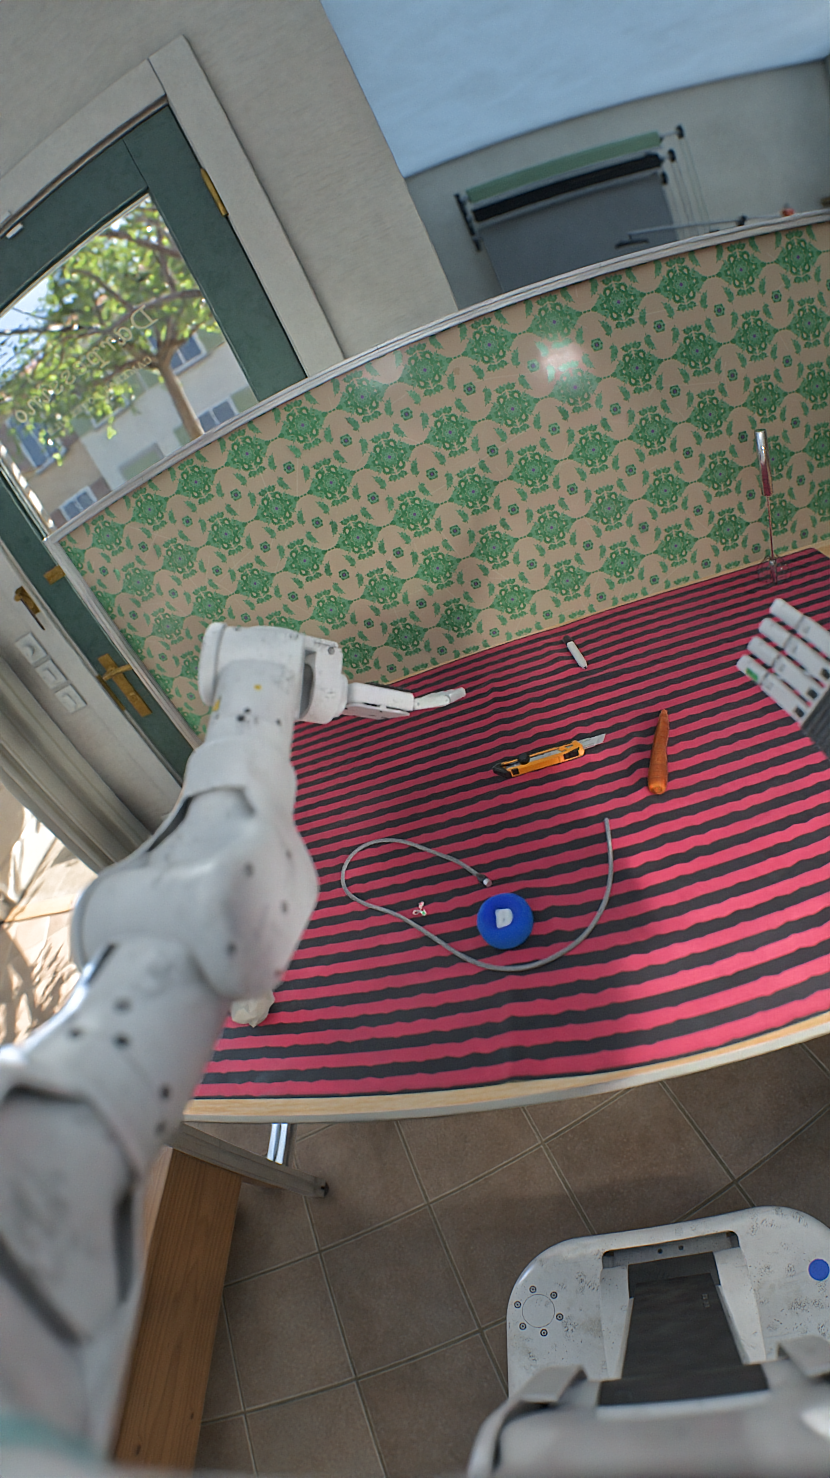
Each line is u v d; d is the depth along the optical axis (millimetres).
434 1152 1159
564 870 699
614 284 738
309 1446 700
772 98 2099
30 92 622
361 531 1045
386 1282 950
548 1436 154
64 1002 2070
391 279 903
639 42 1559
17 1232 133
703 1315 359
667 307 751
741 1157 880
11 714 1513
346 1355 841
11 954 2506
